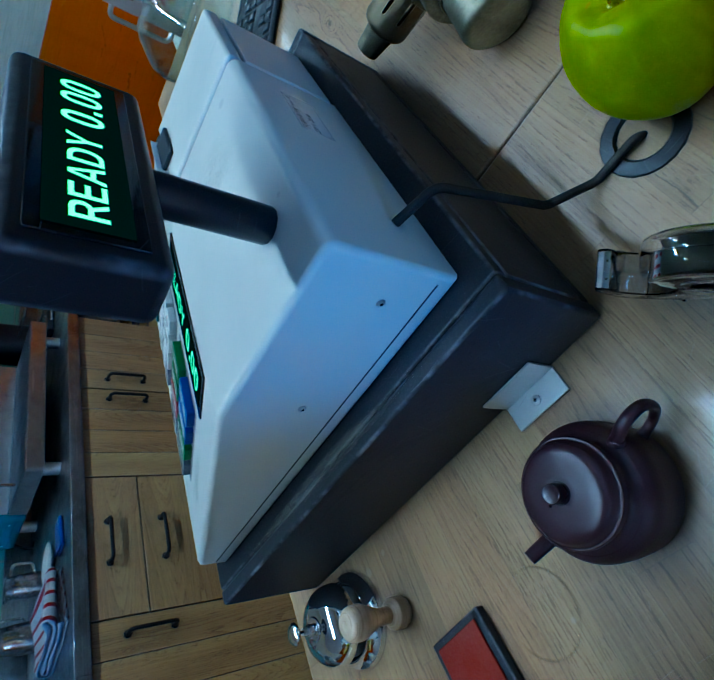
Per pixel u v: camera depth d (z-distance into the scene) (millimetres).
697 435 305
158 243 222
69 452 1700
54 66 286
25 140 223
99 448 1781
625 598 323
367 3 647
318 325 305
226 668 1507
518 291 301
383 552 492
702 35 275
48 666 1433
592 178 370
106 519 1627
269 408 347
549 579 362
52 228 193
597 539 280
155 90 2474
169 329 492
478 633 387
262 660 1573
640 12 270
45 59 2234
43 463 1697
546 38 428
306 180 305
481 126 470
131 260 206
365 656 474
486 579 401
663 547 310
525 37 445
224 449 362
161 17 1243
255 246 326
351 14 673
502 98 456
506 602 385
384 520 487
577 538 284
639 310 340
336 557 513
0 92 2261
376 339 335
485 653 380
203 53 455
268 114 355
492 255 323
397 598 456
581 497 284
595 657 331
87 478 1687
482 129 469
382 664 473
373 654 473
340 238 272
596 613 335
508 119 447
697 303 314
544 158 413
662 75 285
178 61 1273
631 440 298
